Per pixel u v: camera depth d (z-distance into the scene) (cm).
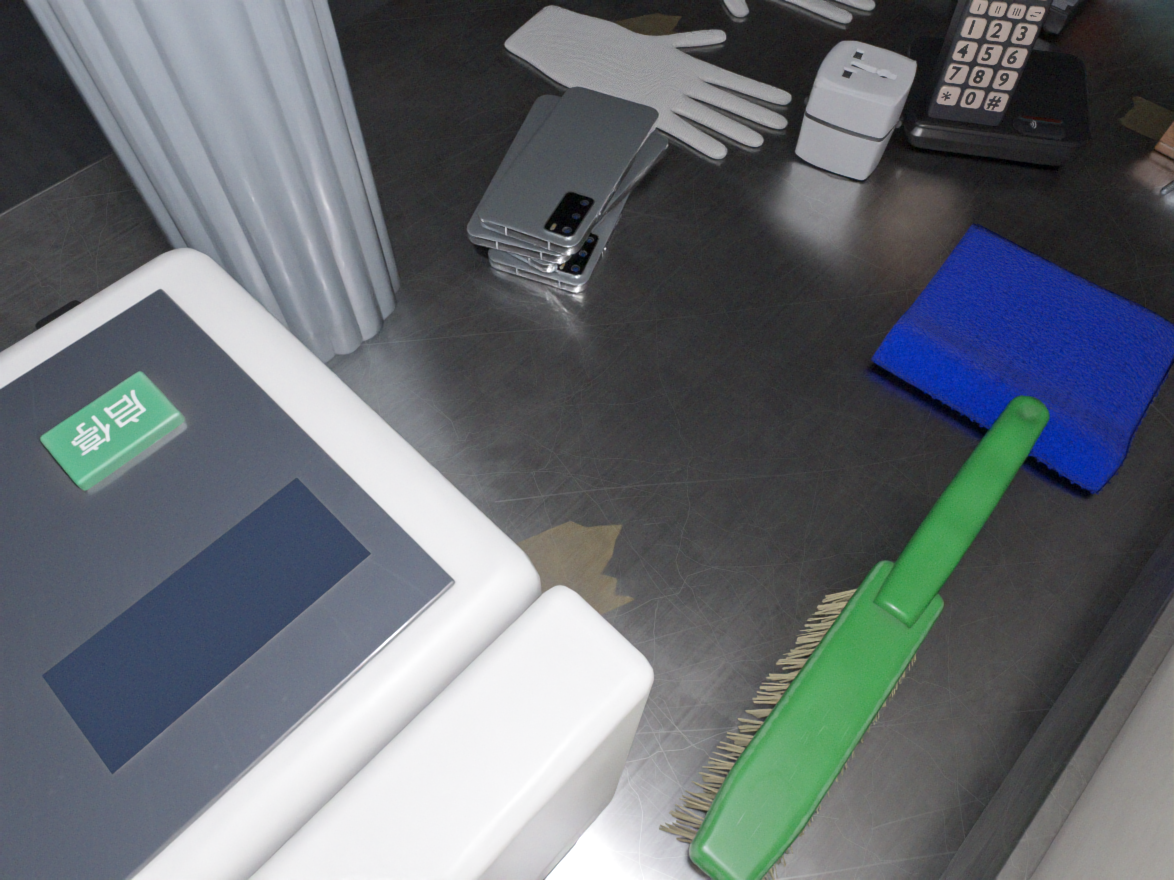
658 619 44.2
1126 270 56.8
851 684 36.5
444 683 20.0
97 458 21.3
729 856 33.3
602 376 51.8
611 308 54.5
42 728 18.4
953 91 58.7
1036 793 35.3
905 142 62.8
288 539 20.7
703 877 38.2
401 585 20.2
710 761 40.6
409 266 56.0
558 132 57.6
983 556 46.2
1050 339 52.6
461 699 19.1
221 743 18.3
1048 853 34.0
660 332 53.6
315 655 19.3
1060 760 35.7
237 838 17.7
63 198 58.6
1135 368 51.6
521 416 50.3
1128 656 37.7
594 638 19.8
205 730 18.5
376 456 22.2
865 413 50.8
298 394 23.1
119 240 56.7
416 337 53.1
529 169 55.6
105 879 17.0
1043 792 34.8
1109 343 52.3
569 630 19.9
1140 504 48.0
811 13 70.6
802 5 70.7
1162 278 56.5
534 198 54.1
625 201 58.2
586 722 18.9
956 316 53.2
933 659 43.3
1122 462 48.0
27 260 55.7
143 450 21.9
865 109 55.8
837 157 59.7
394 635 19.6
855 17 70.4
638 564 45.7
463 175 60.3
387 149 61.6
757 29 69.4
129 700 18.7
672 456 49.1
